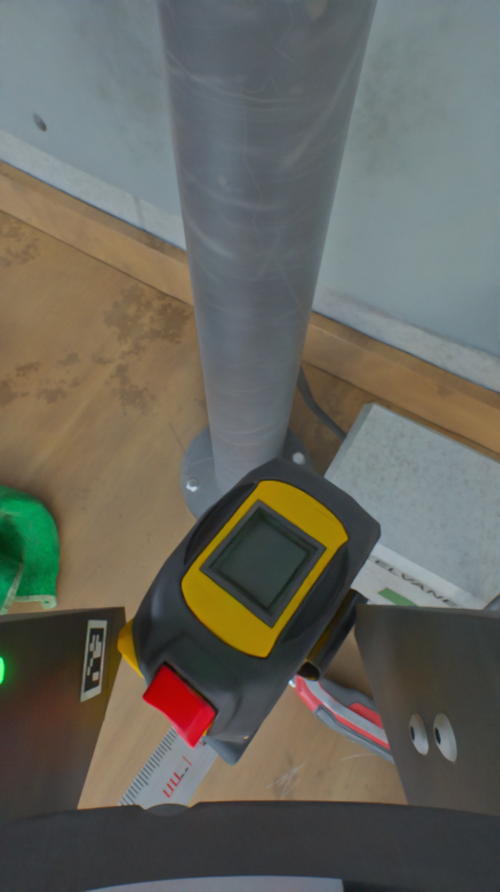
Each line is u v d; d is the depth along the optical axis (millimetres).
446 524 315
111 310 570
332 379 533
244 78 133
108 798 385
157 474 489
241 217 172
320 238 196
